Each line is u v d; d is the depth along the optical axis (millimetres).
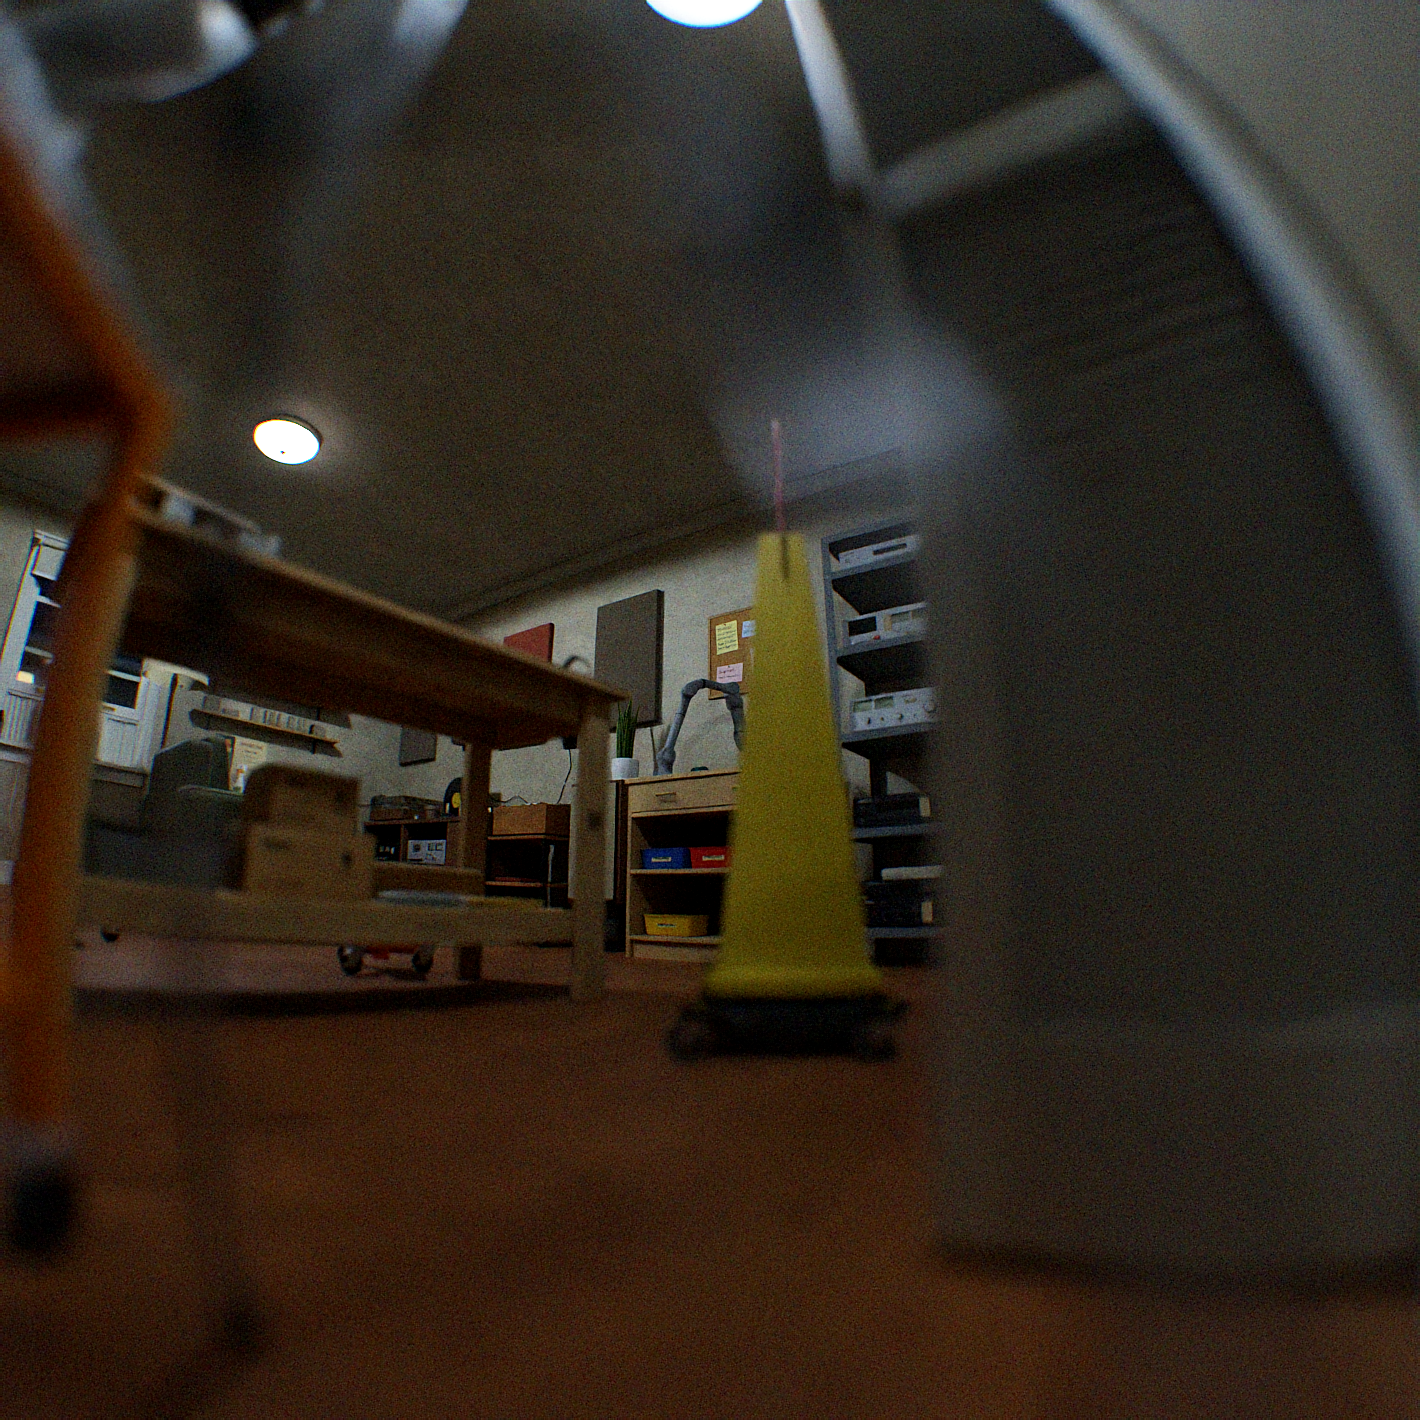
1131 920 64
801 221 88
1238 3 201
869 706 2711
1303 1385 156
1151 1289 55
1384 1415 115
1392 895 277
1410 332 210
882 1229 457
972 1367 262
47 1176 267
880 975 1101
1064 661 72
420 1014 1357
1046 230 585
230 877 1261
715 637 3751
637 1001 1723
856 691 3213
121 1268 267
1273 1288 244
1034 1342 273
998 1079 410
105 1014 875
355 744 4998
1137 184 538
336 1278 340
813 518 3570
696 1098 862
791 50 1407
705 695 3716
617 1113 789
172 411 437
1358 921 284
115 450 397
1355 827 298
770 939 1163
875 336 86
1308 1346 181
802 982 1110
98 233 1657
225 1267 242
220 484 244
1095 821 67
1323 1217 240
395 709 1925
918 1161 597
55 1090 298
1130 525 505
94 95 352
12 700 2960
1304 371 427
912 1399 243
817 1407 246
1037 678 72
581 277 2278
